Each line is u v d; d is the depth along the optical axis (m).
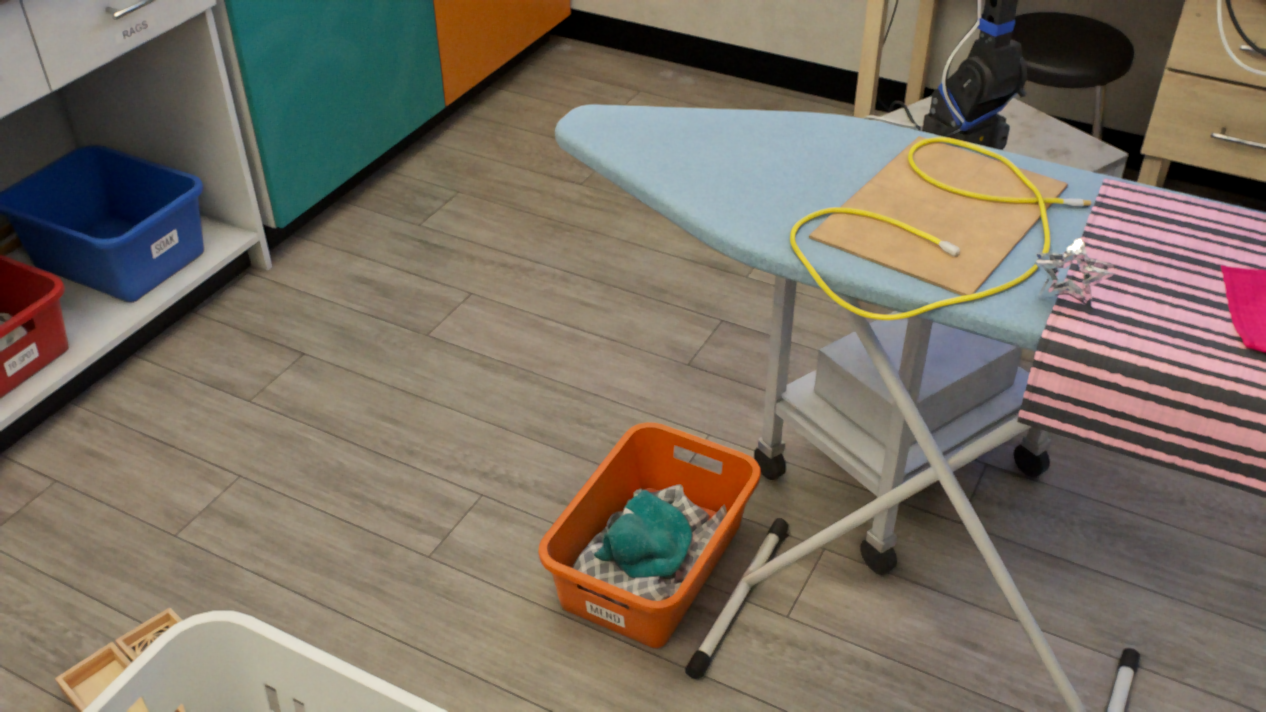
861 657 2.091
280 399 2.607
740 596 2.164
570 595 2.116
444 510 2.358
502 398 2.606
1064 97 3.288
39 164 2.968
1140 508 2.353
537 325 2.798
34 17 2.175
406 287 2.912
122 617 2.165
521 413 2.569
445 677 2.064
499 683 2.054
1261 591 2.196
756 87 3.677
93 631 2.141
